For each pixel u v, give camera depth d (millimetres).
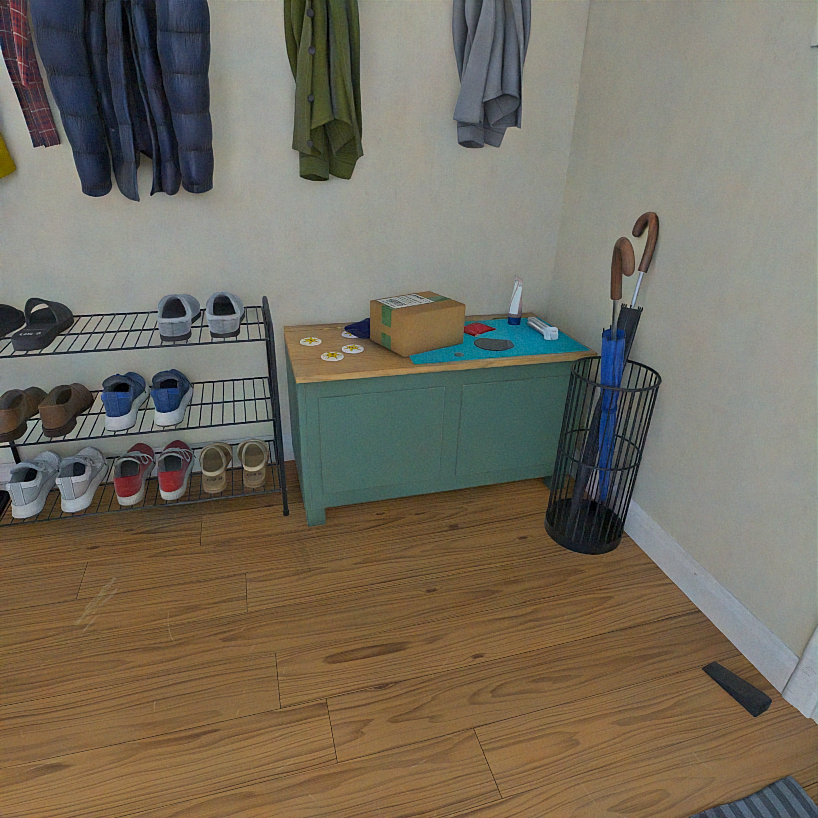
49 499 1602
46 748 960
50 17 1009
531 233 1738
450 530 1541
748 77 1056
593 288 1614
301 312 1646
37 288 1423
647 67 1312
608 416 1290
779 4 978
